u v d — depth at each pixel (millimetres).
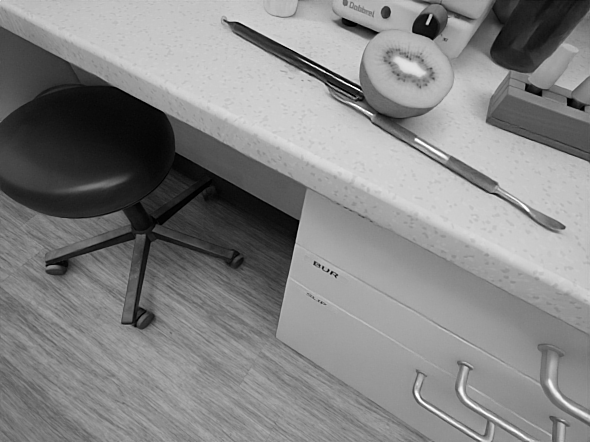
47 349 798
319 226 264
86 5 242
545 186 184
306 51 240
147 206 1068
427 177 178
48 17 227
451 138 200
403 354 385
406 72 177
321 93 212
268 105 198
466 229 160
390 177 175
